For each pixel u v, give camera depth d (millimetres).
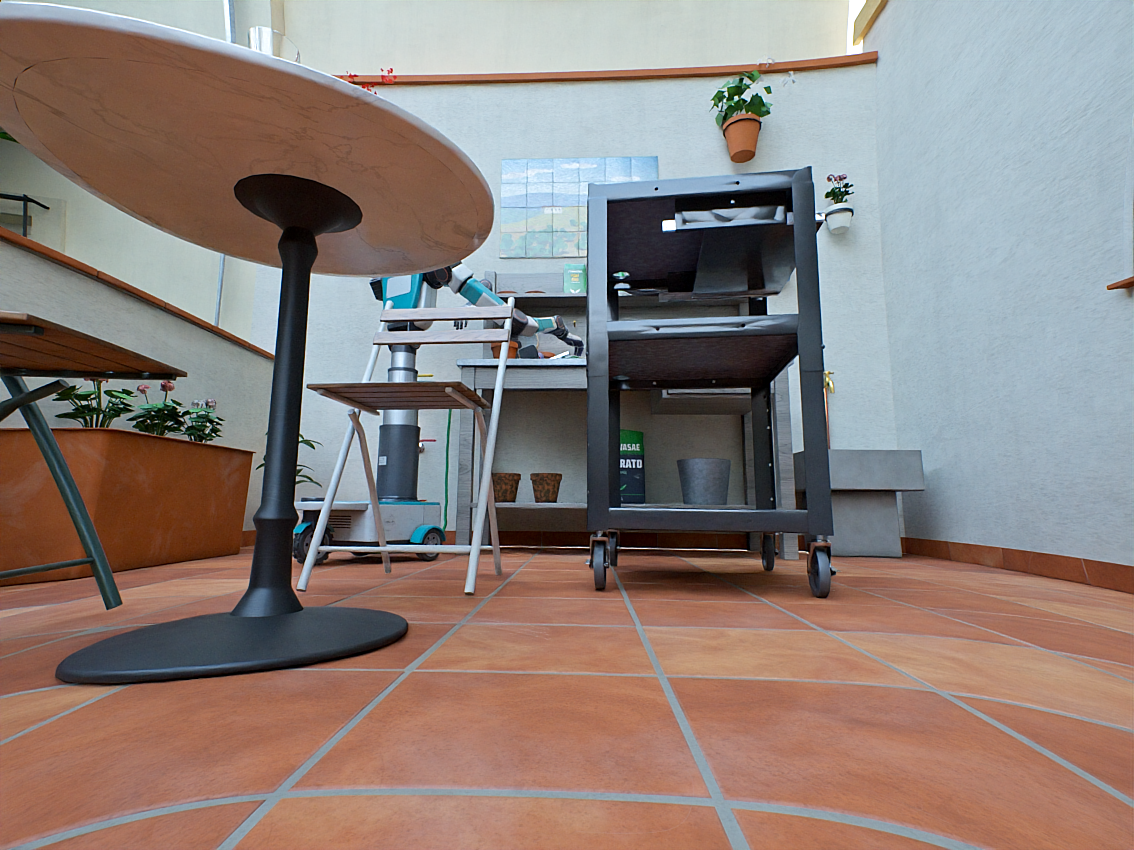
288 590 925
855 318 3238
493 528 1681
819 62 3449
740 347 1716
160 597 1375
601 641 909
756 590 1517
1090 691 810
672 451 3172
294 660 750
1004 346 2377
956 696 697
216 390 2840
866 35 3612
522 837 373
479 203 1014
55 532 1840
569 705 612
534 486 2819
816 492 1391
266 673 729
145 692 686
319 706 607
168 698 658
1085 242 2112
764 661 800
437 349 3326
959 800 465
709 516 1421
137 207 1060
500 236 3407
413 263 1262
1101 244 2068
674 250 1971
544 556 2504
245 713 594
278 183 951
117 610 1236
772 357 1825
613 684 686
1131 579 1986
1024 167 2363
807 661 805
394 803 414
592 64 3890
